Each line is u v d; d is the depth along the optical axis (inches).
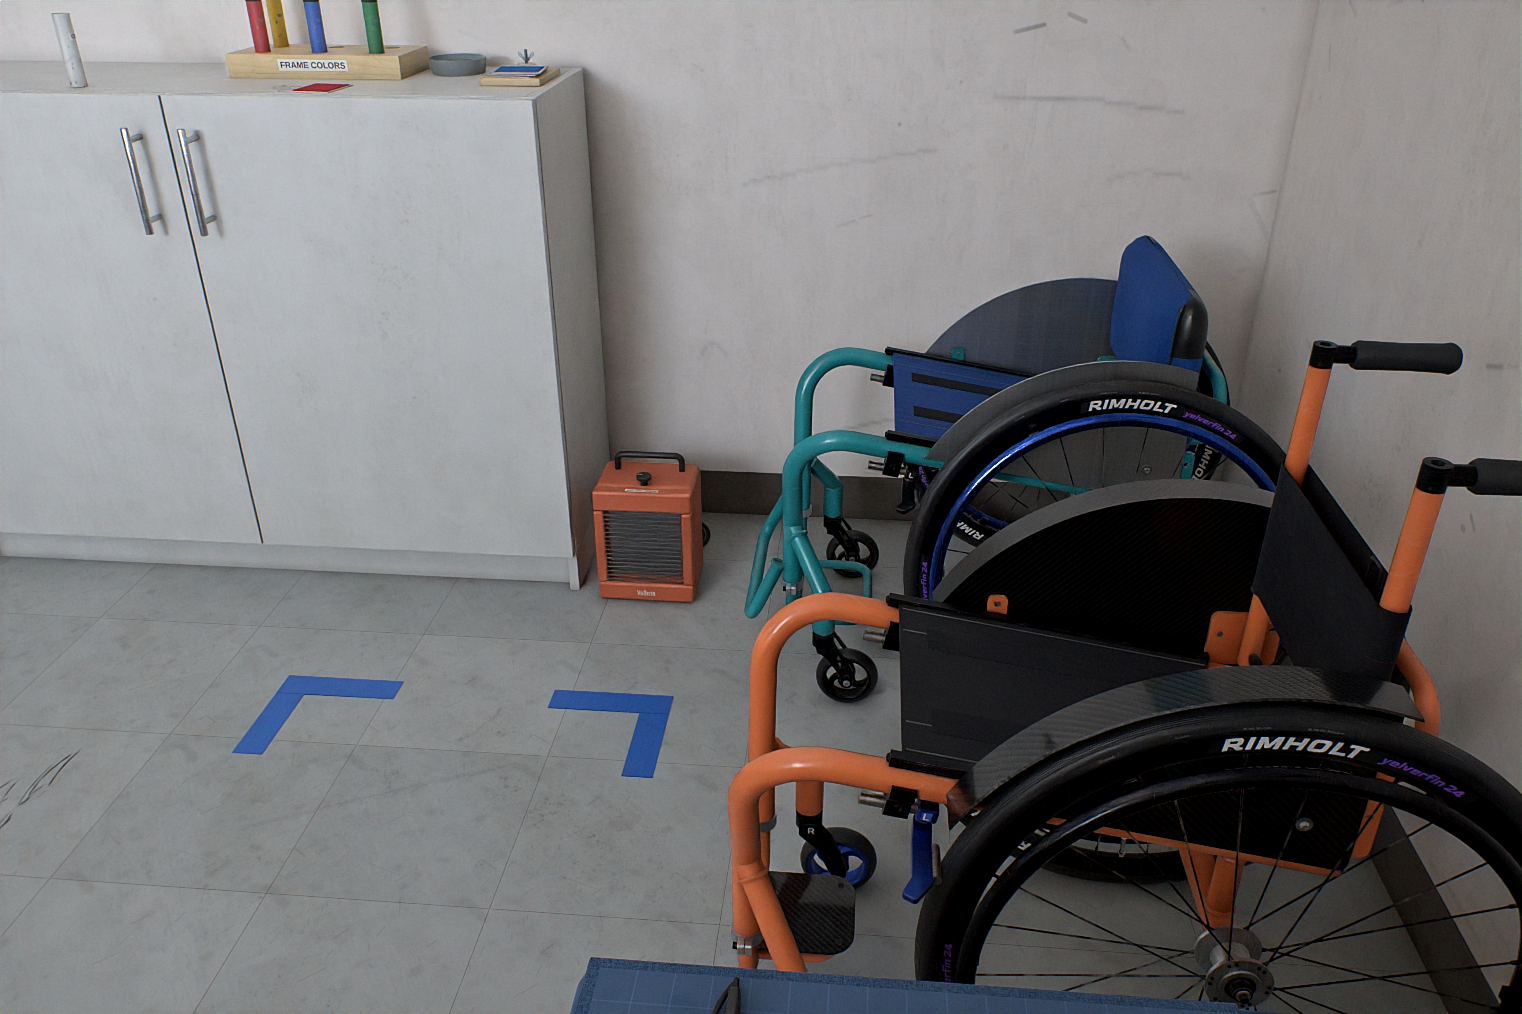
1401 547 37.30
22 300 80.04
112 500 87.04
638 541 85.11
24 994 56.19
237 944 58.81
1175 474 66.86
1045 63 80.15
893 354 79.72
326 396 81.43
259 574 90.06
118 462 85.45
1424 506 36.33
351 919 60.22
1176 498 49.65
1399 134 64.20
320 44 77.86
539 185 73.23
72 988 56.49
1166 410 63.39
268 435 83.29
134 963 57.79
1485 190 54.98
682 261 88.91
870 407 93.13
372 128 72.46
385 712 75.16
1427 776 38.49
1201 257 85.34
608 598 87.04
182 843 64.97
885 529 96.24
